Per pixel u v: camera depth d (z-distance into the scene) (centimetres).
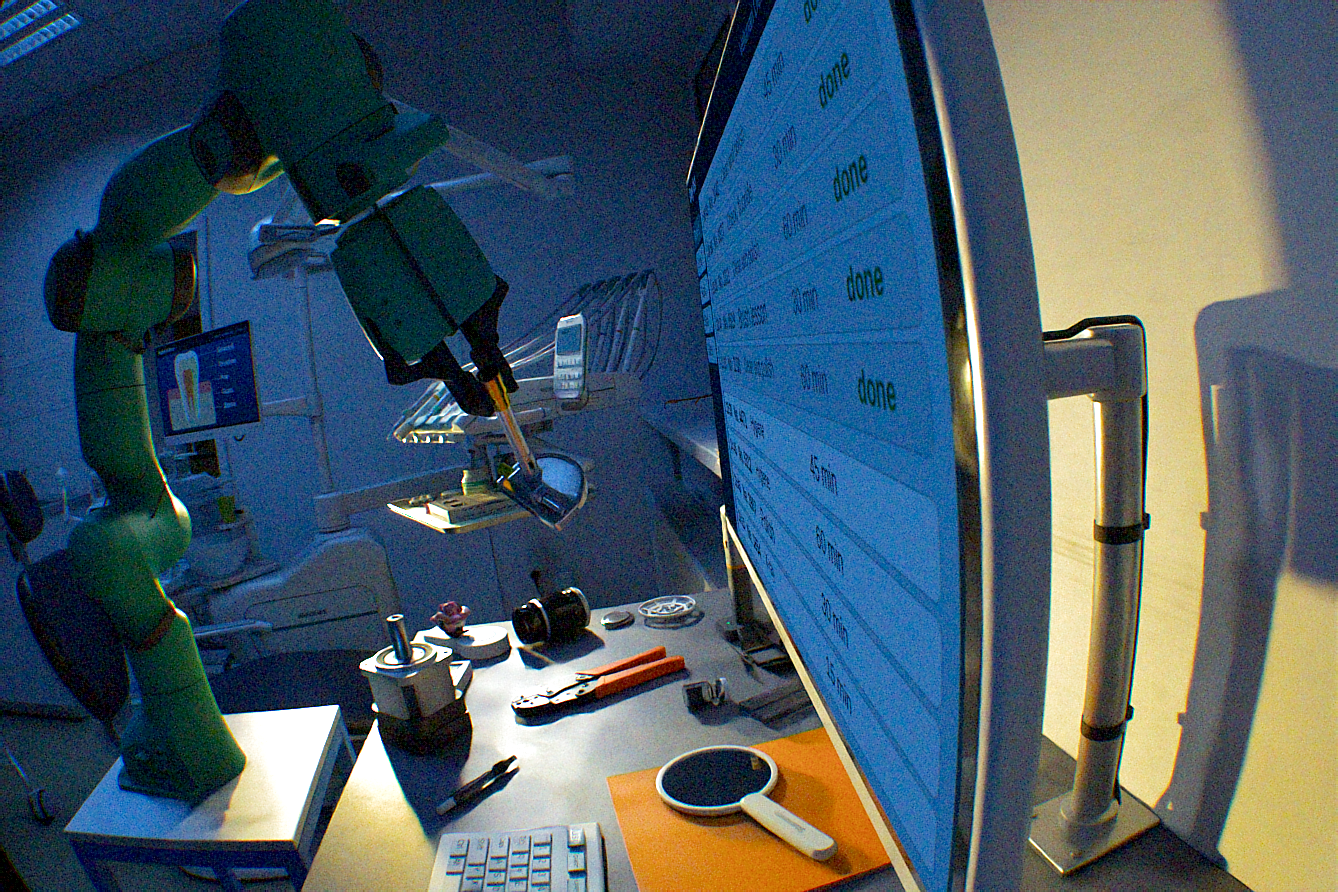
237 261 251.3
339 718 96.1
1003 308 11.6
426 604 279.2
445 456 276.0
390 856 52.8
